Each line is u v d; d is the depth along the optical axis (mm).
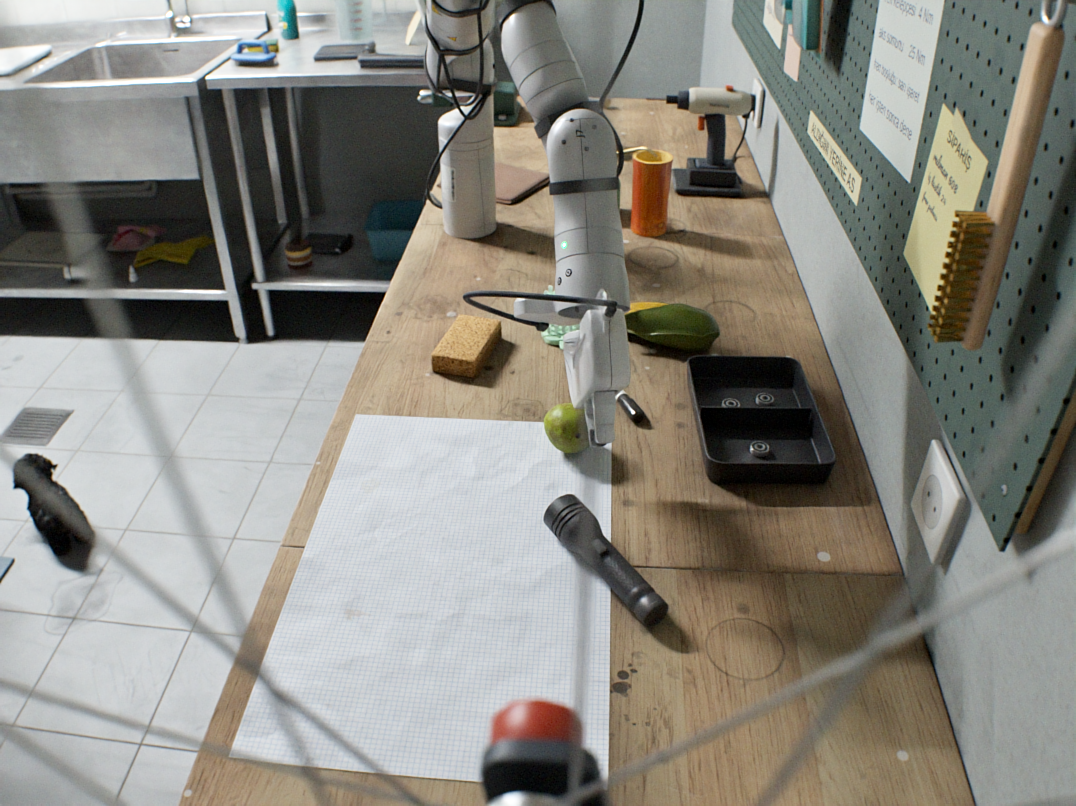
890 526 923
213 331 2955
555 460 1018
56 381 2715
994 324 641
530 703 274
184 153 2474
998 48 631
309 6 2783
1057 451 570
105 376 2736
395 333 1249
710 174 1642
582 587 156
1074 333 94
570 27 2778
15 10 2829
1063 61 534
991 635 664
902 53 847
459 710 744
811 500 960
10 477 2326
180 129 2430
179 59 2809
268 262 2883
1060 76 539
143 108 2397
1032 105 510
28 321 3034
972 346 615
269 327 2872
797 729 723
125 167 2511
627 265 1417
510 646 801
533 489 978
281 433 2492
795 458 1015
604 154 100
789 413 1051
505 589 858
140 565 2064
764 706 179
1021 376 595
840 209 1082
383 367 1179
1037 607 595
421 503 959
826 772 688
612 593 854
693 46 2782
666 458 1022
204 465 2375
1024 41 588
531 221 1557
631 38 889
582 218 863
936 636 776
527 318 915
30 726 1682
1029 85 507
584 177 861
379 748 712
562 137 859
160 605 1962
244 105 2797
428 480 991
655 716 738
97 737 1670
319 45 2608
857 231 1008
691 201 1633
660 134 1945
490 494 971
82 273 2821
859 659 122
